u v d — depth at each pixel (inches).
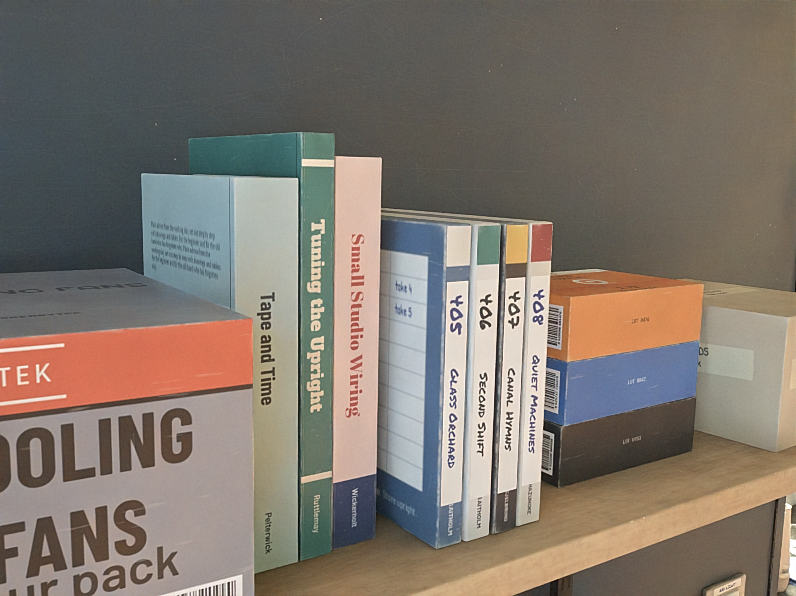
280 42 25.06
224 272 16.87
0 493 12.71
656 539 21.45
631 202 35.10
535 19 30.71
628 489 22.87
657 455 25.15
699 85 36.64
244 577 15.20
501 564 18.35
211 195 17.15
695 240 37.95
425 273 18.54
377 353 18.79
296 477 17.89
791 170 41.65
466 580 17.75
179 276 19.01
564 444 22.72
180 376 14.02
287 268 17.10
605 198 34.15
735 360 27.04
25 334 12.75
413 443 19.39
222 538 14.85
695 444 26.87
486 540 19.50
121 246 23.17
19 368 12.62
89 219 22.58
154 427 13.89
